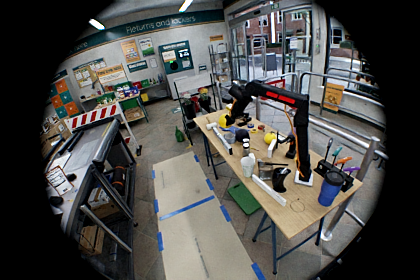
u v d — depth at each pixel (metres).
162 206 1.744
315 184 0.785
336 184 0.574
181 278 1.100
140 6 4.015
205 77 2.346
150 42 5.090
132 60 5.144
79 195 0.886
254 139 1.249
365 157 0.713
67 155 1.349
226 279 1.057
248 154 1.038
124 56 4.978
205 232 1.414
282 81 2.255
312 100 3.467
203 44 5.777
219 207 1.623
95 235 1.217
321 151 2.086
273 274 1.031
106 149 1.379
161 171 2.288
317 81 3.165
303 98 0.596
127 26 4.571
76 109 4.715
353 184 0.720
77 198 0.855
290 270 1.027
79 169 1.101
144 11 4.546
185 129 2.904
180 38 5.388
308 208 0.681
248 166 0.849
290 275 0.997
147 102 6.012
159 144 3.015
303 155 0.723
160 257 1.264
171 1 4.294
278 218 0.672
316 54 2.937
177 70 5.125
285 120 3.021
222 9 5.367
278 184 0.758
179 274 1.127
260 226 0.999
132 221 1.484
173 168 2.304
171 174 2.196
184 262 1.206
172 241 1.378
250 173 0.889
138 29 4.745
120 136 2.111
